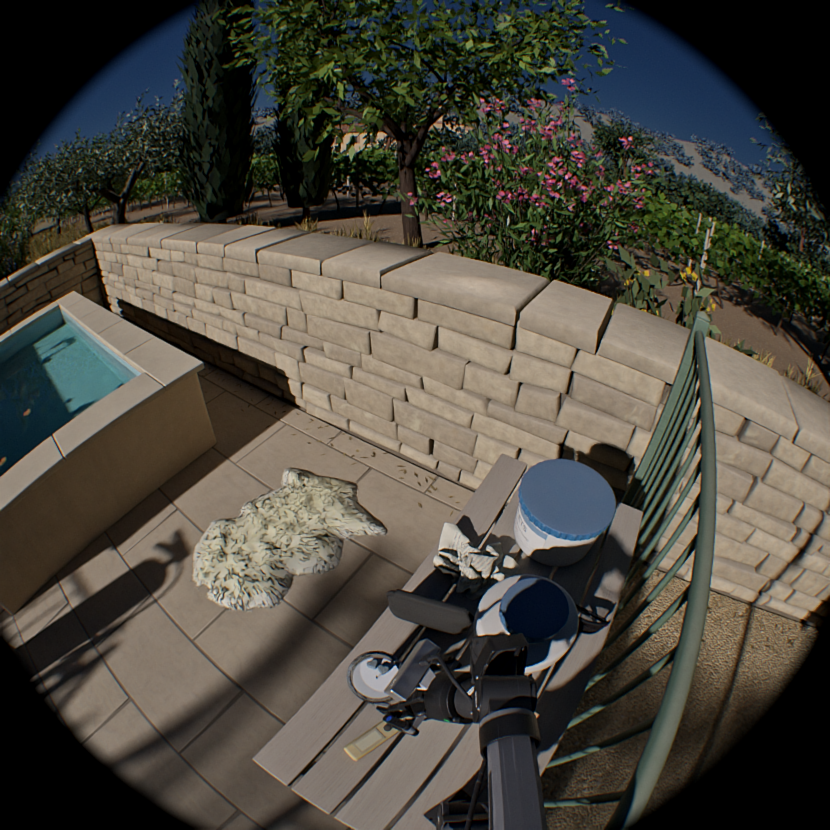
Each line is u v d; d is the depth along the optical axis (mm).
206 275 2404
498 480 1014
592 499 794
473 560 774
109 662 1126
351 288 1810
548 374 1510
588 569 803
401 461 2187
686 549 524
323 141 6351
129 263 3038
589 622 656
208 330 2698
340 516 1828
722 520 1322
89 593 1357
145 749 874
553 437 1632
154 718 996
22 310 2900
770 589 1265
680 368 1122
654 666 403
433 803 431
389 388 1997
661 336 1350
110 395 1688
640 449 1421
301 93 5104
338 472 2106
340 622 1466
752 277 4818
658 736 260
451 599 758
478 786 265
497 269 1764
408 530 1838
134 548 1610
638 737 1001
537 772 243
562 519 755
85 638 1173
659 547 1573
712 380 1134
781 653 1086
